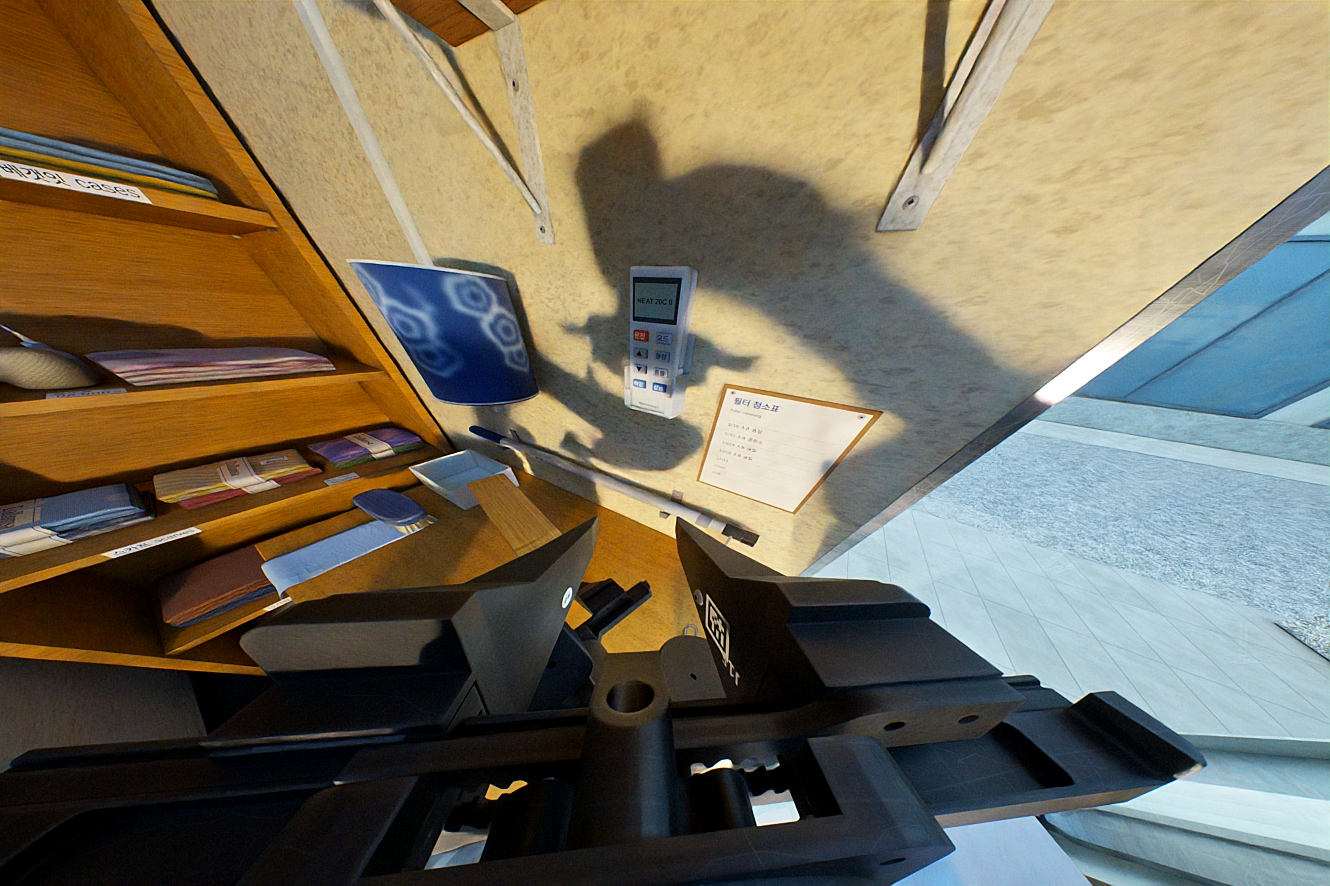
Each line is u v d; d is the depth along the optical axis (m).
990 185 0.129
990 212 0.133
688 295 0.211
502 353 0.290
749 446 0.289
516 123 0.205
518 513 0.303
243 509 0.556
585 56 0.167
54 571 0.423
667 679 0.106
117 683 0.627
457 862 0.063
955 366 0.174
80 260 0.459
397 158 0.280
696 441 0.327
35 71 0.385
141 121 0.436
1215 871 0.447
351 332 0.573
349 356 0.685
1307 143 0.095
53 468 0.523
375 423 0.885
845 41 0.124
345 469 0.706
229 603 0.638
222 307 0.580
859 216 0.154
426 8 0.170
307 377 0.534
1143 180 0.112
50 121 0.403
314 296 0.547
